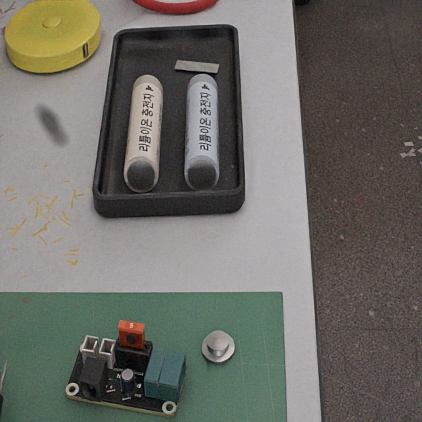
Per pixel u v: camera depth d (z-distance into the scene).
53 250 0.435
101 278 0.421
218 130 0.470
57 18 0.557
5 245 0.439
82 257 0.431
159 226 0.444
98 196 0.442
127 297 0.409
